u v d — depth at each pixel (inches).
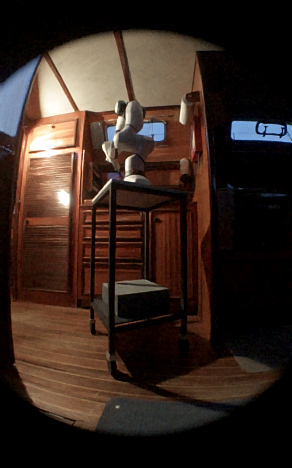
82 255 58.42
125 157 72.46
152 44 40.38
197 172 53.74
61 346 35.05
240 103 57.94
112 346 27.86
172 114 63.27
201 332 42.18
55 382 24.26
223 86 52.20
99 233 58.45
